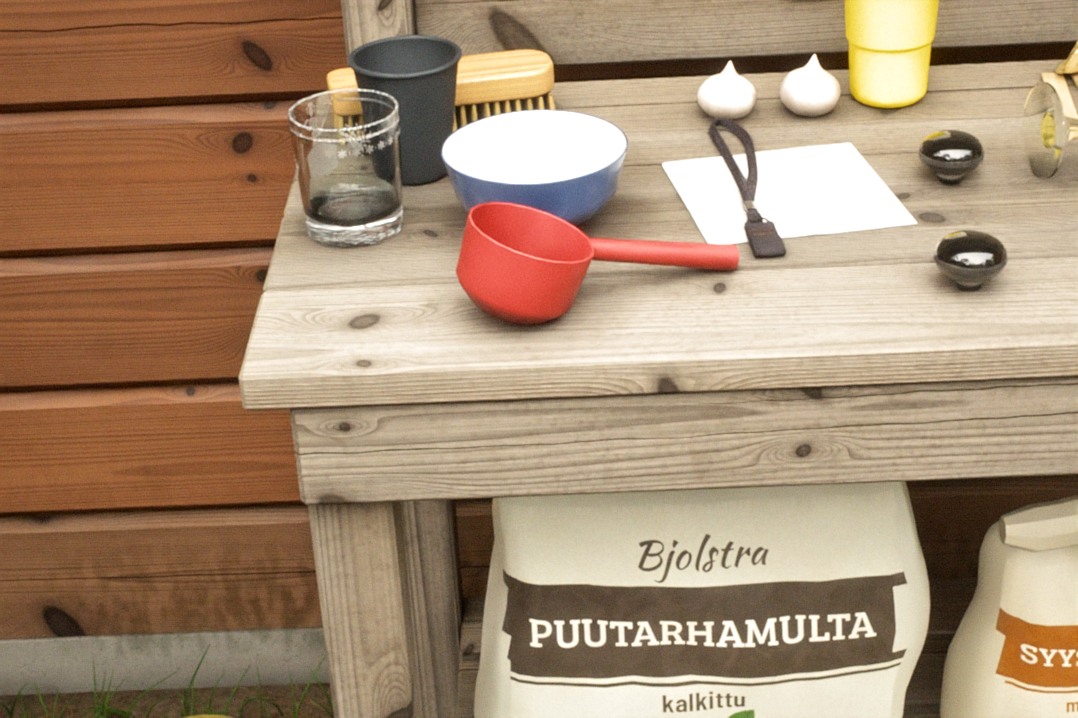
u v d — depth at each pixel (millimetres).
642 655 1650
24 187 2031
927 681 1915
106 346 2123
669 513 1627
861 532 1628
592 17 1747
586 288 1380
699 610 1635
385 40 1559
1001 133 1588
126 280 2084
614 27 1751
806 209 1475
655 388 1296
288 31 1949
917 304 1335
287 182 2029
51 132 2002
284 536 2243
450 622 2032
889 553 1633
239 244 2073
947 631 1985
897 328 1306
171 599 2286
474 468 1333
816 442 1322
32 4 1936
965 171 1485
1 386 2147
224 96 1987
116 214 2046
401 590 1422
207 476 2203
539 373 1291
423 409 1310
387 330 1339
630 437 1321
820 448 1325
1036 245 1405
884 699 1672
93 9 1938
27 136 2004
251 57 1962
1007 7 1742
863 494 1625
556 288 1299
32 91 1980
